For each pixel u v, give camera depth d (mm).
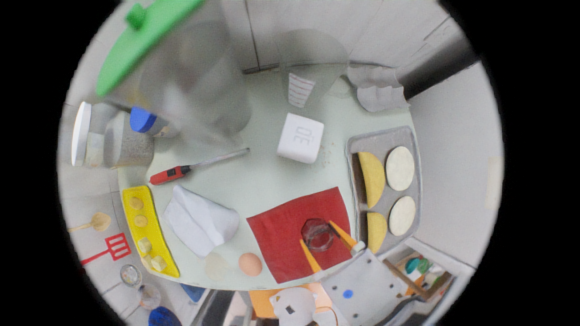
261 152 246
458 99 123
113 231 195
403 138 245
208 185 244
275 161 246
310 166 246
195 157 245
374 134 237
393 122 250
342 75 253
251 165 245
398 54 195
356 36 168
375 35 155
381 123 249
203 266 237
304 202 240
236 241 240
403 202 228
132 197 232
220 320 557
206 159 245
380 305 70
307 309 279
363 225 238
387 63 243
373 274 105
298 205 240
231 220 220
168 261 232
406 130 244
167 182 243
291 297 330
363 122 249
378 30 139
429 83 305
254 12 114
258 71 252
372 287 93
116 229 212
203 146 246
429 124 256
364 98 247
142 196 238
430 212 272
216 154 246
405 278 636
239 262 205
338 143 247
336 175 245
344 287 108
